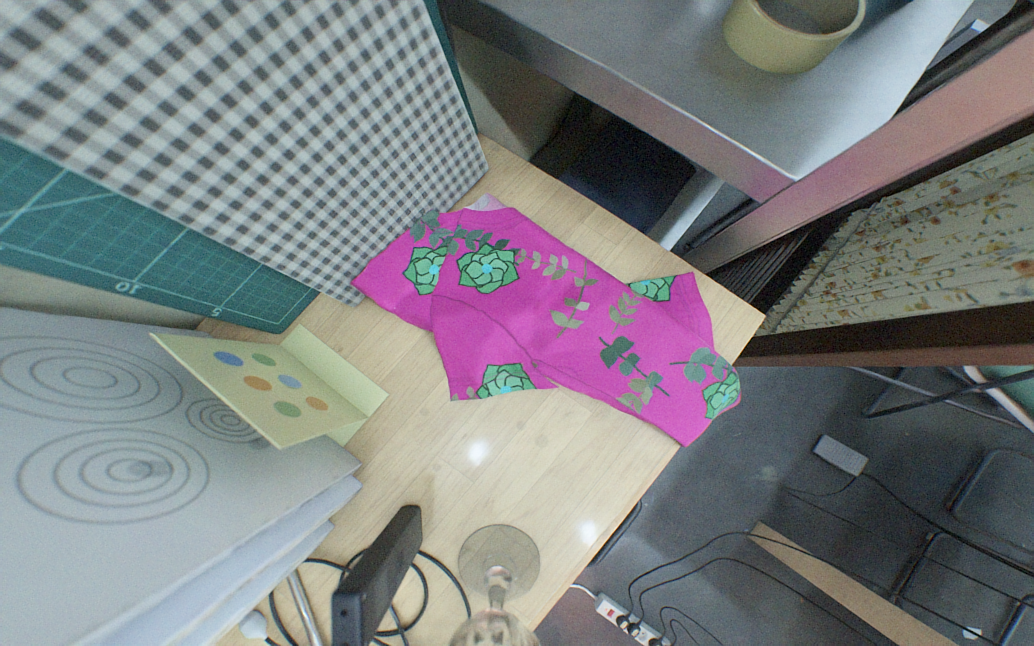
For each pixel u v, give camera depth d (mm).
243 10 120
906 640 607
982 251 231
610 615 984
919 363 213
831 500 1079
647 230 540
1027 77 106
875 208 397
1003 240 220
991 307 187
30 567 86
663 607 1024
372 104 180
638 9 215
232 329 274
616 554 1056
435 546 246
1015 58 104
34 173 120
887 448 1106
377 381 266
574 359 259
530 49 229
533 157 682
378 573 166
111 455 130
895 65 208
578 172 548
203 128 133
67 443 122
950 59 442
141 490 126
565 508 250
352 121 178
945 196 316
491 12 221
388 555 181
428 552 245
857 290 311
